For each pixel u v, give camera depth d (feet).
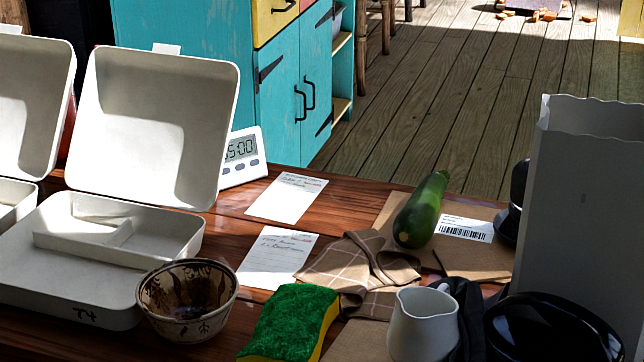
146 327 2.847
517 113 12.009
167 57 3.413
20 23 8.312
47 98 3.651
